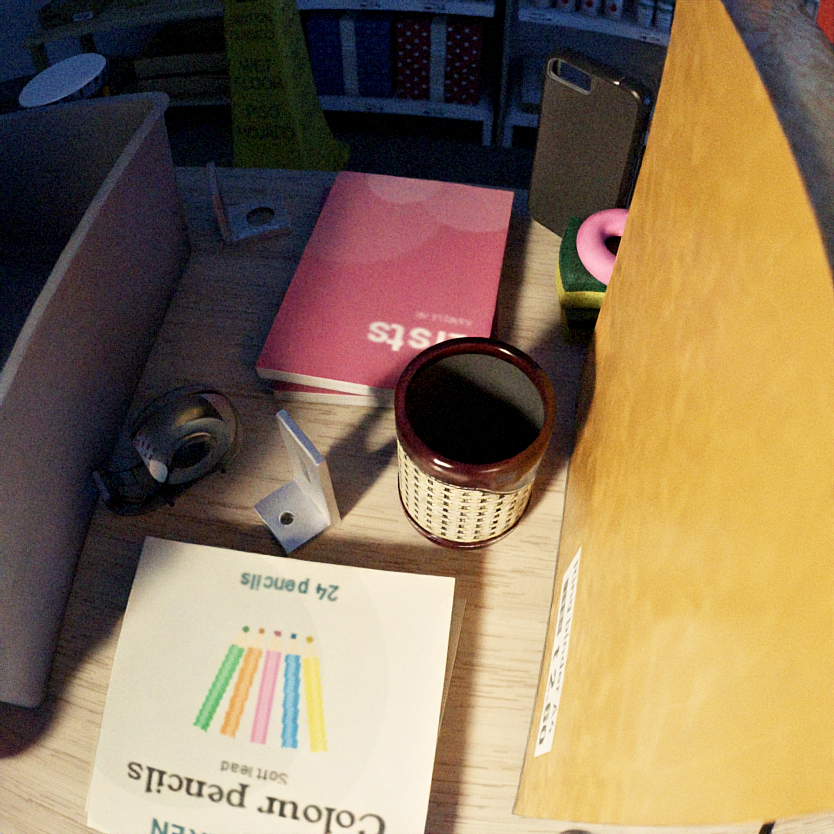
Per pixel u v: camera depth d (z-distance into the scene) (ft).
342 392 1.491
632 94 1.291
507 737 1.136
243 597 1.217
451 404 1.326
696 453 0.540
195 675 1.137
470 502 1.129
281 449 1.464
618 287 1.114
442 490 1.118
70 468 1.247
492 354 1.180
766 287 0.420
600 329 1.268
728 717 0.340
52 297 1.068
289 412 1.513
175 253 1.654
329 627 1.187
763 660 0.318
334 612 1.201
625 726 0.557
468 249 1.658
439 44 5.469
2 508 1.001
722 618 0.401
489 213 1.728
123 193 1.303
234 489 1.415
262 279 1.728
